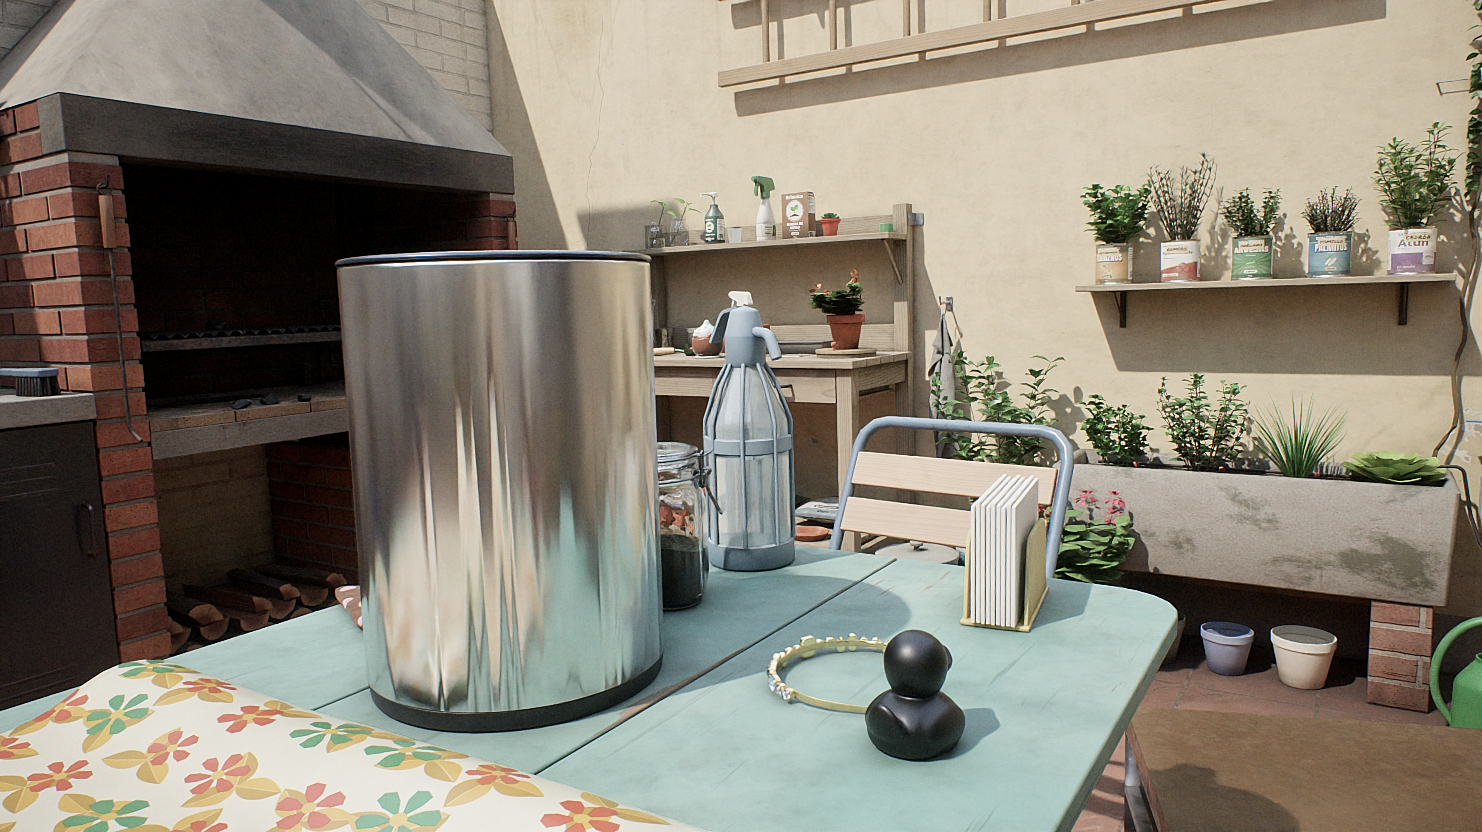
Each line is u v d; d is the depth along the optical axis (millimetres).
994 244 3116
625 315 743
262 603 2917
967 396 3223
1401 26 2484
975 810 590
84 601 2286
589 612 729
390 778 600
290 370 3405
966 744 676
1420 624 2334
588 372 715
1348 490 2367
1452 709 2199
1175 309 2848
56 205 2276
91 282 2271
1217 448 2645
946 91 3144
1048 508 2721
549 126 4080
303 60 2828
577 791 584
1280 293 2698
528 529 701
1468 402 2497
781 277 3556
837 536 1691
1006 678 789
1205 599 2894
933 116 3177
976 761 651
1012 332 3117
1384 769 1207
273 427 2663
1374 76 2526
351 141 2834
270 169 2630
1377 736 1295
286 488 3386
